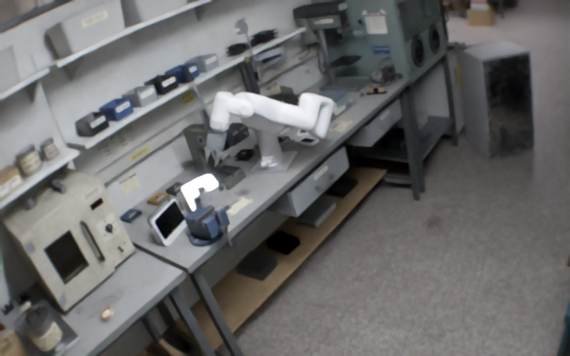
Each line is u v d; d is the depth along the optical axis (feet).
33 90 4.965
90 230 4.949
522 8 26.648
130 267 5.392
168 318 7.460
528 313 6.430
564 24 21.202
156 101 6.159
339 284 8.521
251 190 6.332
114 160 6.499
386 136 10.961
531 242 7.835
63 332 4.488
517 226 8.374
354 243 9.499
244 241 9.067
